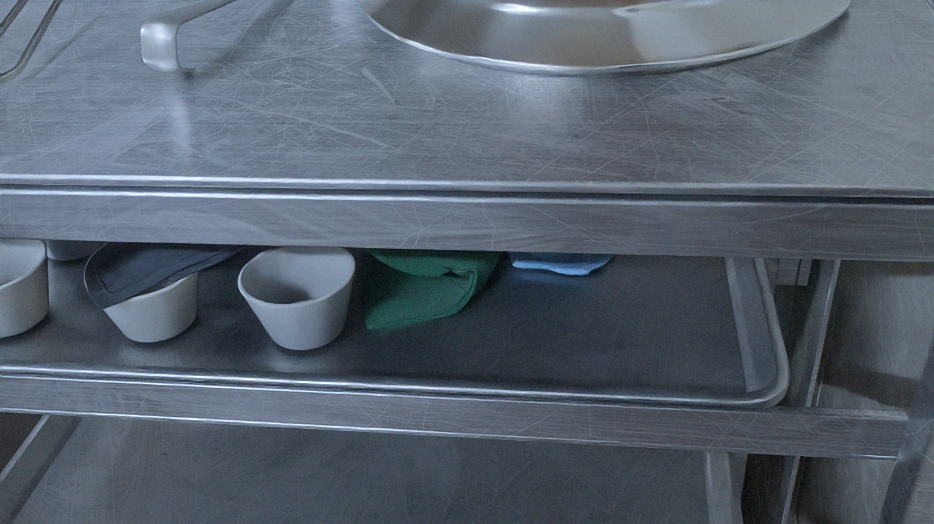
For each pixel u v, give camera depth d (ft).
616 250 1.164
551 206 1.140
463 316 1.759
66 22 1.746
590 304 1.766
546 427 1.471
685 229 1.133
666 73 1.375
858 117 1.217
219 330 1.769
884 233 1.099
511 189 1.134
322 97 1.378
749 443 1.432
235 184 1.186
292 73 1.465
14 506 2.140
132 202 1.225
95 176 1.212
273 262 1.744
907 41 1.421
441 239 1.191
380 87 1.396
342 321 1.697
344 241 1.214
